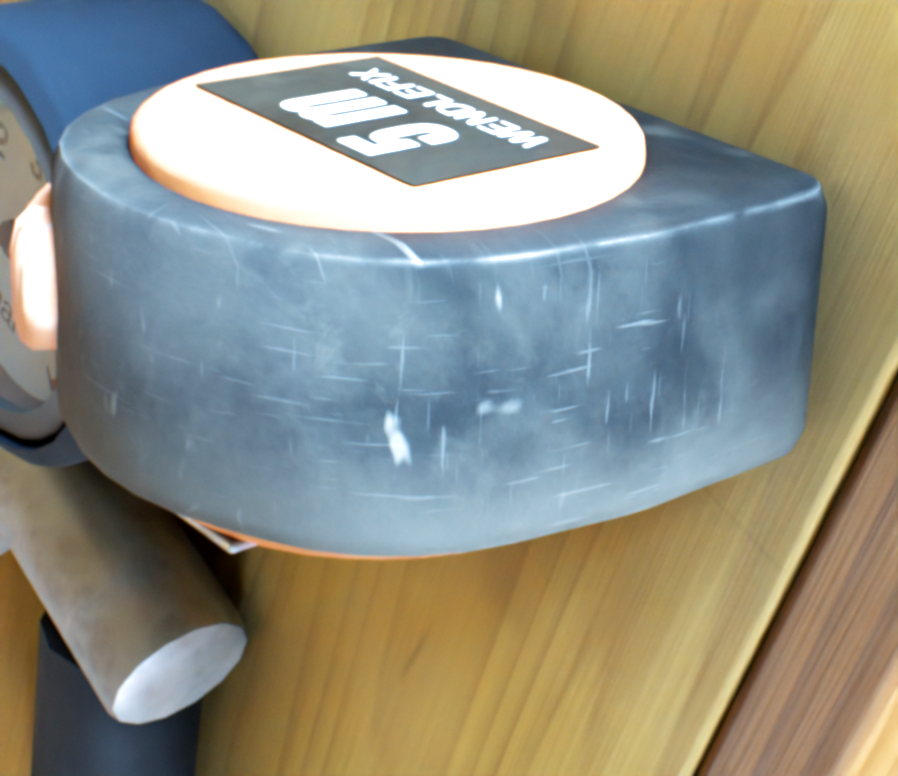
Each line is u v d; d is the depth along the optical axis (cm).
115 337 19.4
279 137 20.1
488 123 21.0
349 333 18.3
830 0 21.2
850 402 22.1
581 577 26.2
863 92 21.1
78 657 31.6
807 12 21.5
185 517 20.4
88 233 19.4
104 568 31.6
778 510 23.2
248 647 33.0
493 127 20.9
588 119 21.5
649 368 19.8
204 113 20.6
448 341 18.4
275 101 21.1
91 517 32.1
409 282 18.2
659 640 25.2
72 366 20.2
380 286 18.2
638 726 25.9
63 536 32.0
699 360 20.2
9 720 40.8
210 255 18.5
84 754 32.5
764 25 22.0
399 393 18.5
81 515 32.1
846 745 23.1
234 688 33.6
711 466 20.9
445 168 19.5
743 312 20.5
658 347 19.8
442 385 18.6
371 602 30.0
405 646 29.5
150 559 31.8
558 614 26.7
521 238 18.8
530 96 22.2
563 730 27.1
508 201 19.0
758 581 23.7
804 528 23.0
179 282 18.7
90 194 19.4
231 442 18.9
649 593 25.2
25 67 27.2
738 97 22.5
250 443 18.9
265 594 32.3
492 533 19.3
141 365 19.2
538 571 26.8
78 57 27.5
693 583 24.6
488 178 19.4
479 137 20.5
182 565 32.0
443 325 18.4
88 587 31.5
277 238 18.4
